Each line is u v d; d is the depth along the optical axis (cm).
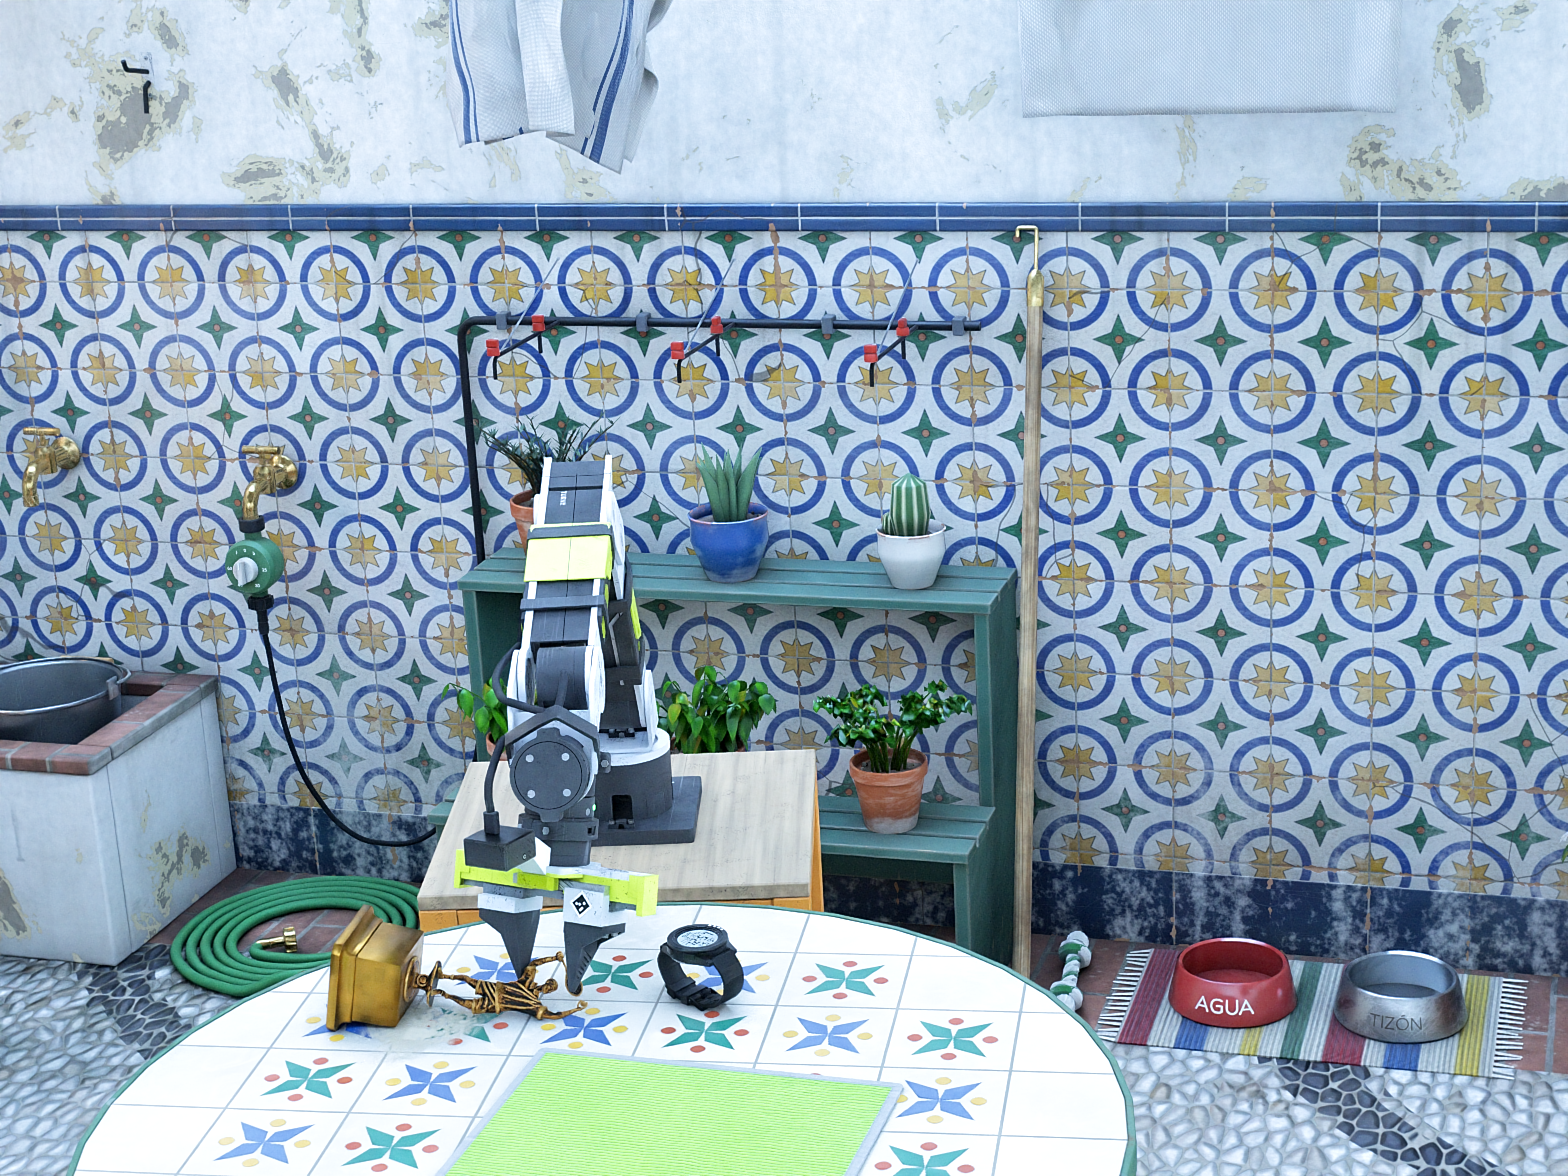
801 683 393.1
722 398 383.0
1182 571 370.0
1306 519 362.4
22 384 418.3
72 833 394.2
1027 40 335.2
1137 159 355.0
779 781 272.3
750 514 380.1
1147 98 334.2
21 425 420.7
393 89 384.4
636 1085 203.0
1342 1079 346.2
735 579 376.2
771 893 247.8
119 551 422.3
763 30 365.1
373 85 385.2
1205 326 358.5
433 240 389.3
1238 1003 359.6
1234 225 352.5
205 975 392.6
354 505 406.8
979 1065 203.8
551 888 212.9
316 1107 202.9
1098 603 375.2
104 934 398.1
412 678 413.1
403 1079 206.6
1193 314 358.5
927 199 365.4
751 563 375.8
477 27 327.1
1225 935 384.7
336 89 387.1
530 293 387.1
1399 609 362.3
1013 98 357.5
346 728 419.5
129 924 402.6
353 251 393.7
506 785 275.2
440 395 396.6
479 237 386.9
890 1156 191.3
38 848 397.0
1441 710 364.8
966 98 359.4
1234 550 366.8
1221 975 374.2
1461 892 371.8
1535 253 342.6
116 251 405.9
